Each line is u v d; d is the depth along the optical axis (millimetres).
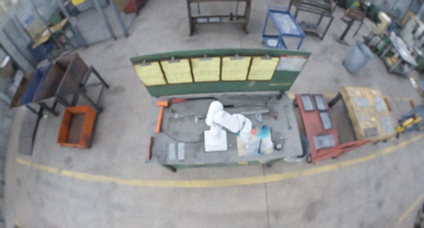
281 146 1420
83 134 2135
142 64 1187
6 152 2170
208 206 2028
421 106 1755
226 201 2054
